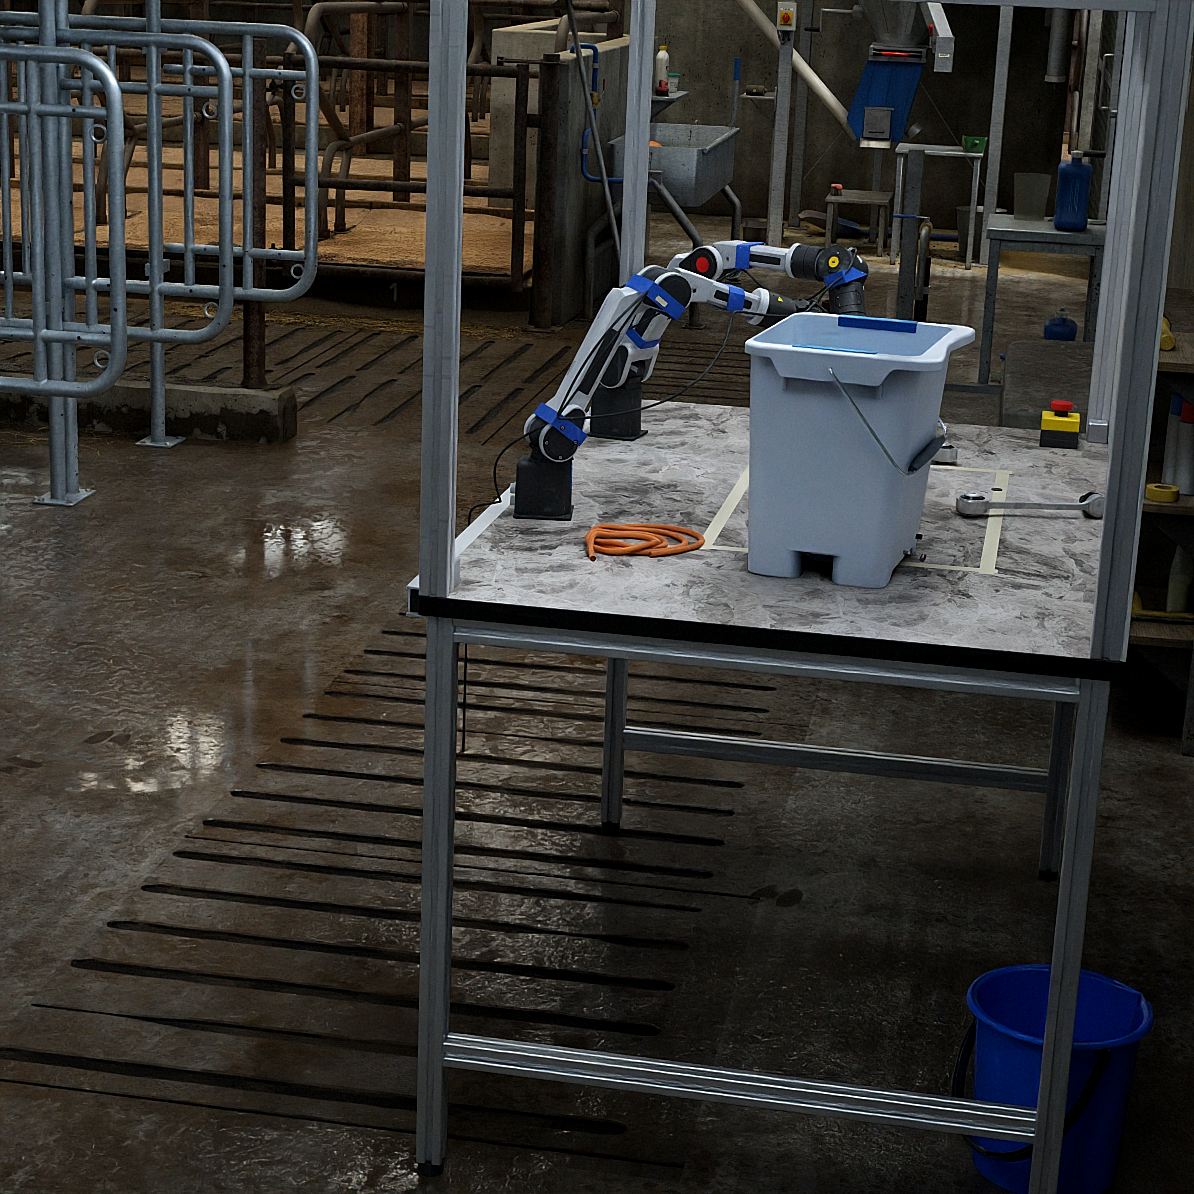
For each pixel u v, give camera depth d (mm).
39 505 7166
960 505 3734
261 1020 3902
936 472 4045
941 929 4367
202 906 4338
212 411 8121
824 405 3250
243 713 5387
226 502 7292
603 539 3454
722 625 3115
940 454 4089
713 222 14701
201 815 4772
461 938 4246
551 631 3176
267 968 4094
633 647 3167
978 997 3511
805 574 3370
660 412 4451
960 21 14473
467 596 3194
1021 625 3162
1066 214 8730
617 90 11591
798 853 4699
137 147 15641
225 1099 3638
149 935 4207
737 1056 3843
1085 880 3119
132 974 4068
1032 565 3468
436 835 3300
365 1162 3471
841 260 3852
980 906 4478
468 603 3178
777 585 3308
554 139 10330
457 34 2977
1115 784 5156
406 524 7116
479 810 4858
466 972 4110
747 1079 3305
